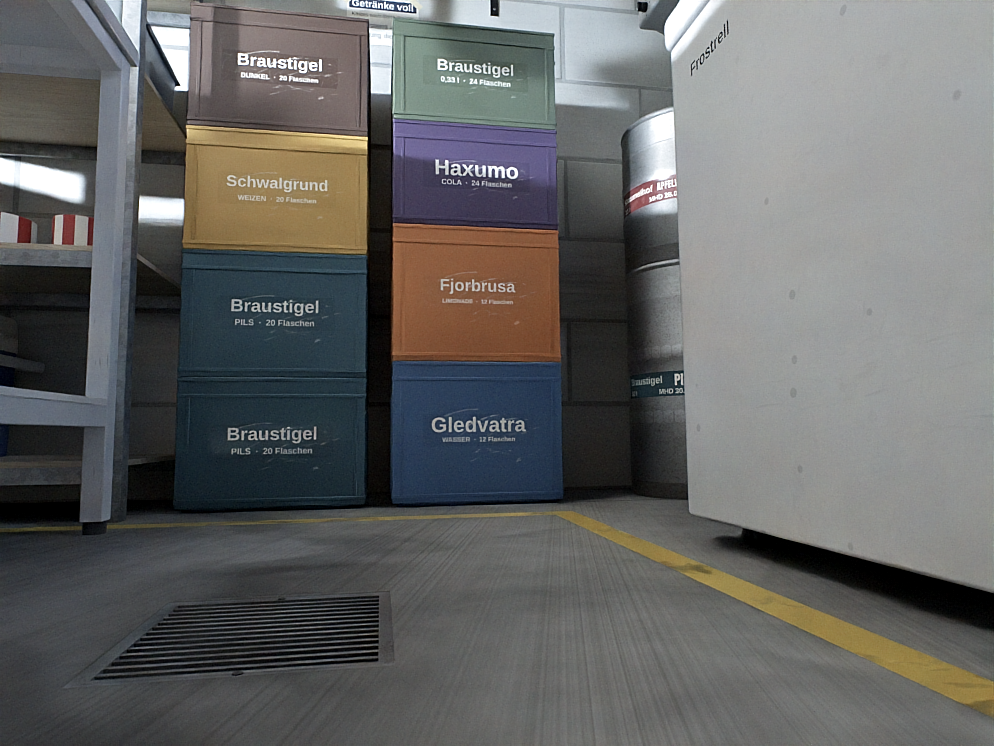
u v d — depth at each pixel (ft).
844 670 1.462
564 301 6.271
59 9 3.274
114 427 4.140
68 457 4.766
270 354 4.690
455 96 5.109
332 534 3.522
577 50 6.550
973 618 1.847
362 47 5.022
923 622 1.815
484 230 5.037
